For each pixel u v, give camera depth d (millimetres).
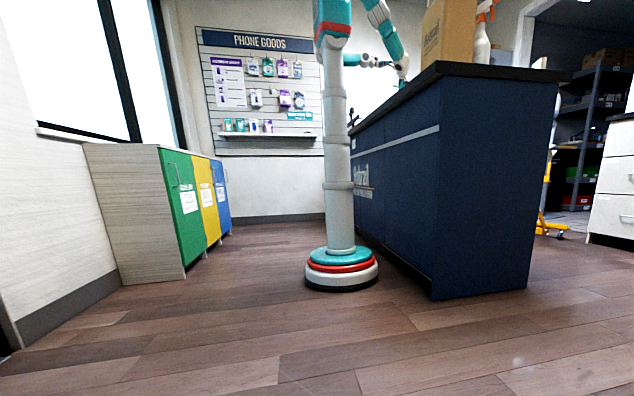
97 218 1299
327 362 807
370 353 844
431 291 1165
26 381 757
